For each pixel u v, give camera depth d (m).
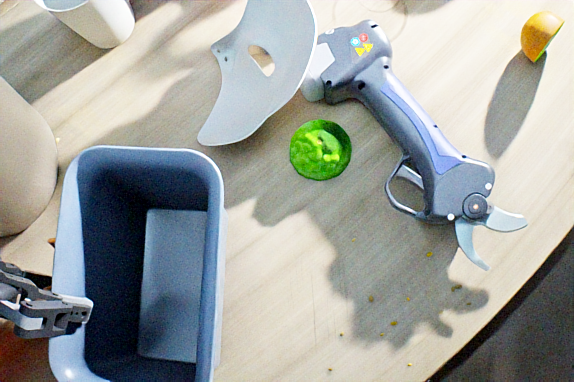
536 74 0.548
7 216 0.479
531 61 0.556
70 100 0.609
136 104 0.596
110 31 0.596
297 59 0.520
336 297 0.473
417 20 0.599
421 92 0.559
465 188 0.463
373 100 0.522
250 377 0.443
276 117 0.569
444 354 0.427
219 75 0.600
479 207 0.451
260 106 0.542
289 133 0.559
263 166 0.546
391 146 0.537
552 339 1.049
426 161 0.482
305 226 0.511
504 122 0.530
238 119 0.550
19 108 0.491
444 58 0.573
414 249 0.484
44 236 0.534
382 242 0.493
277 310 0.474
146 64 0.618
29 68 0.637
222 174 0.547
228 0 0.644
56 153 0.570
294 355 0.450
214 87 0.594
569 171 0.492
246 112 0.552
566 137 0.509
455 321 0.442
